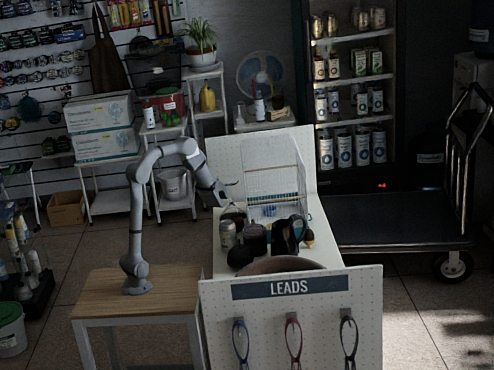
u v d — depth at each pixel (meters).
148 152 2.181
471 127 3.350
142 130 4.199
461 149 3.024
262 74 4.172
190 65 4.303
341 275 1.571
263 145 2.470
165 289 2.299
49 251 4.408
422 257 3.494
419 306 3.094
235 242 2.385
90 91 4.684
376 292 1.583
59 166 4.972
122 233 4.467
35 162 4.996
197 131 4.585
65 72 4.607
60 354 3.256
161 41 4.398
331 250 2.286
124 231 4.492
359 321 1.627
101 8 4.404
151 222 4.551
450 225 3.184
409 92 4.449
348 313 1.616
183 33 4.115
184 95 4.632
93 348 3.253
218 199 2.391
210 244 4.079
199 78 4.139
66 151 4.813
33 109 4.705
